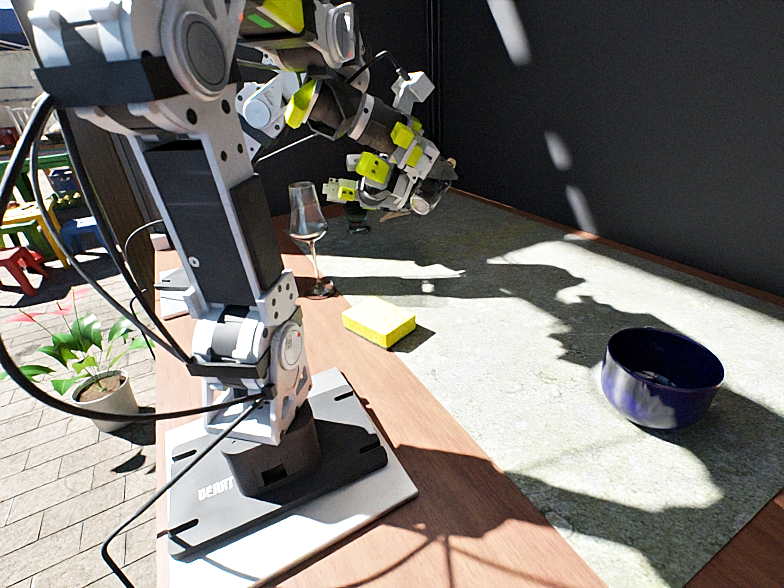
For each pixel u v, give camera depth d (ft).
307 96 1.525
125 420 0.773
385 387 1.709
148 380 6.260
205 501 1.227
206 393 1.159
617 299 2.198
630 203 2.707
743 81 2.007
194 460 0.978
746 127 2.049
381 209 3.915
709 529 1.116
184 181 0.888
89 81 0.668
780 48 1.857
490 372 1.742
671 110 2.328
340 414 1.507
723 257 2.311
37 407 5.877
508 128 3.480
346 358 1.901
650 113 2.433
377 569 1.085
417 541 1.143
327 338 2.056
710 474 1.260
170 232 0.980
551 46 2.889
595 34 2.587
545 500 1.220
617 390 1.391
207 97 0.769
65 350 5.061
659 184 2.506
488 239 3.070
